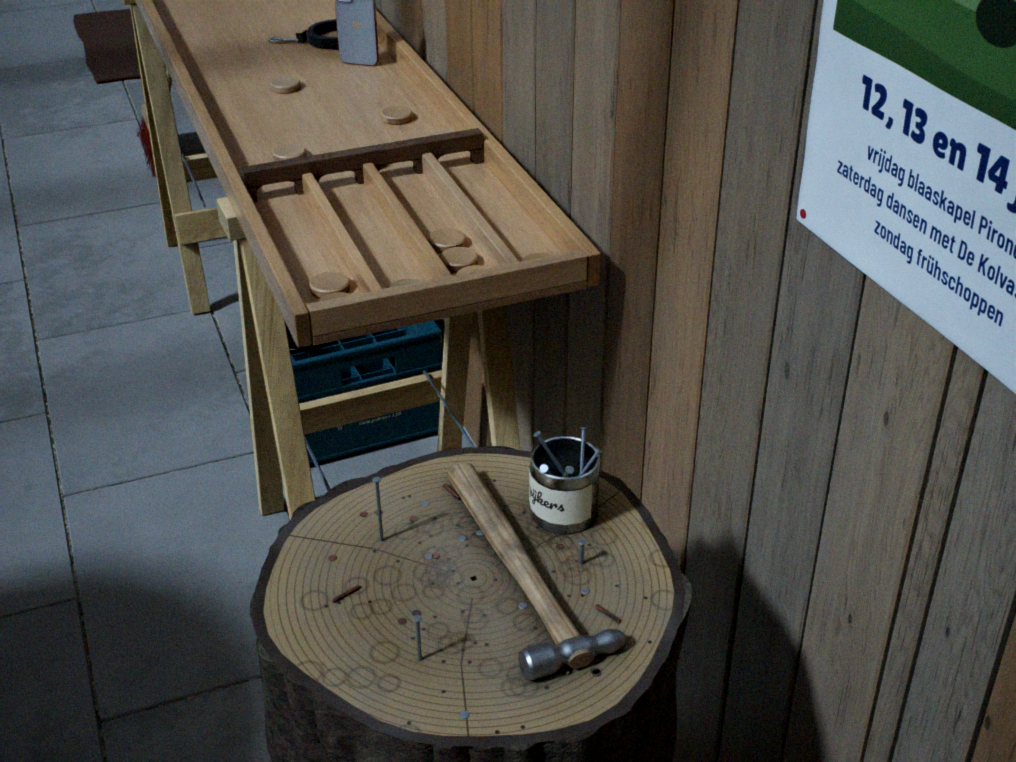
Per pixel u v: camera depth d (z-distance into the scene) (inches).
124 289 124.52
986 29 38.59
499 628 49.30
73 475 101.09
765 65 50.89
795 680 60.33
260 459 92.24
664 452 68.38
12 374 112.65
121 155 149.39
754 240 54.65
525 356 86.90
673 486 68.22
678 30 56.97
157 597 89.95
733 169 55.03
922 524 47.50
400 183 76.44
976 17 38.87
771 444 57.13
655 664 47.75
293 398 79.67
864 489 50.70
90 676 84.20
